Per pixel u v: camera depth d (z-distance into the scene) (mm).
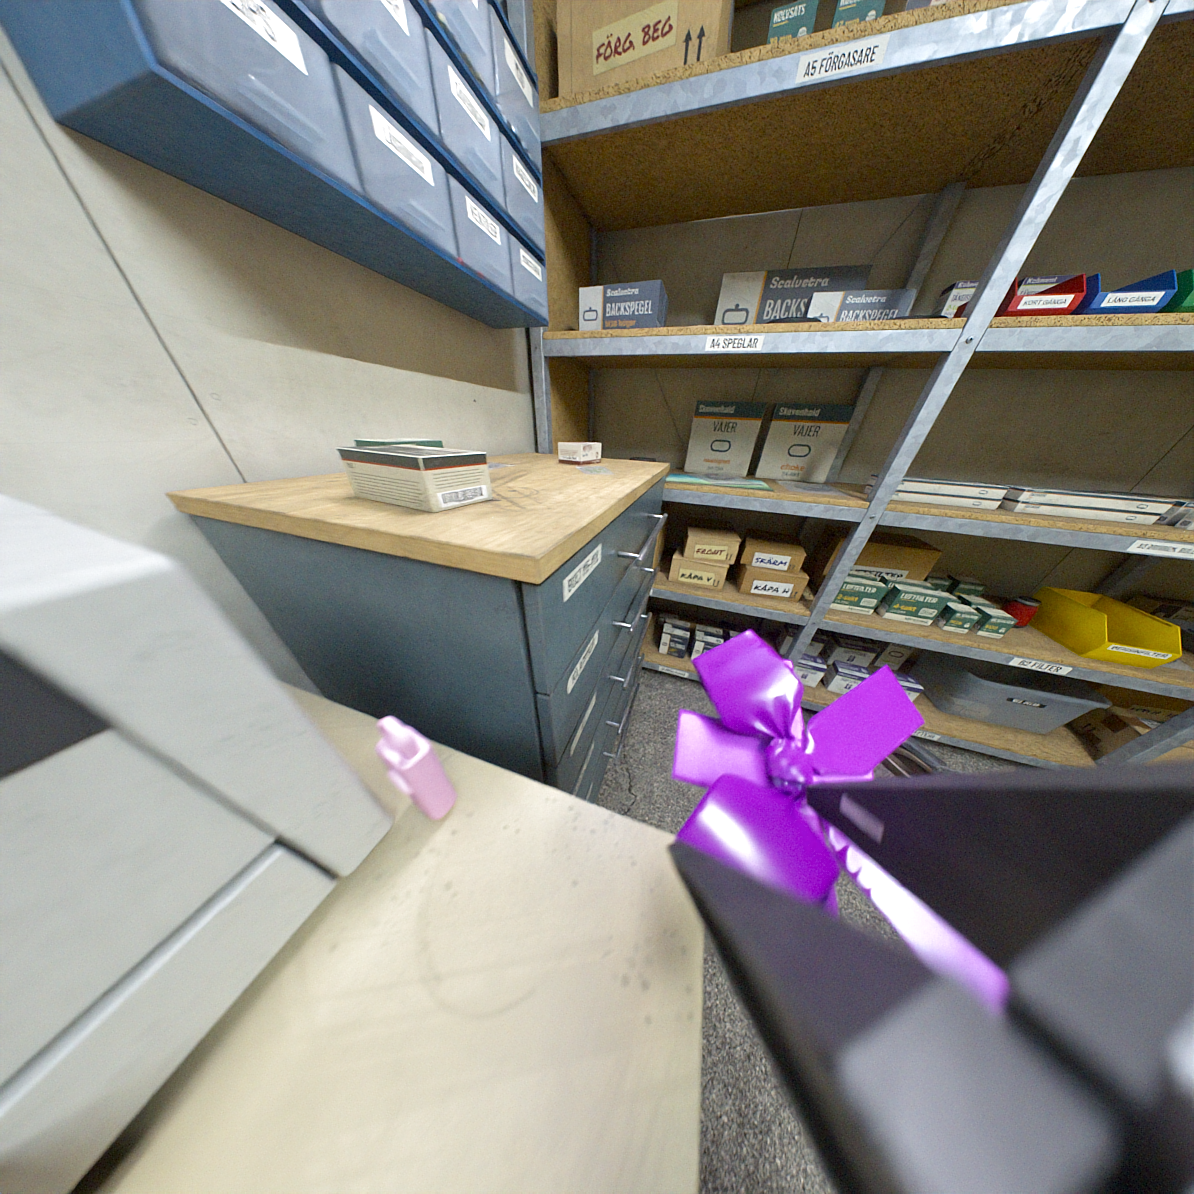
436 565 239
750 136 617
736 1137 468
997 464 955
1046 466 923
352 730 262
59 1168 92
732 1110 487
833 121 578
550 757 357
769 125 593
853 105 548
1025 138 586
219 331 329
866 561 1019
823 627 960
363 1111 117
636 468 672
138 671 87
